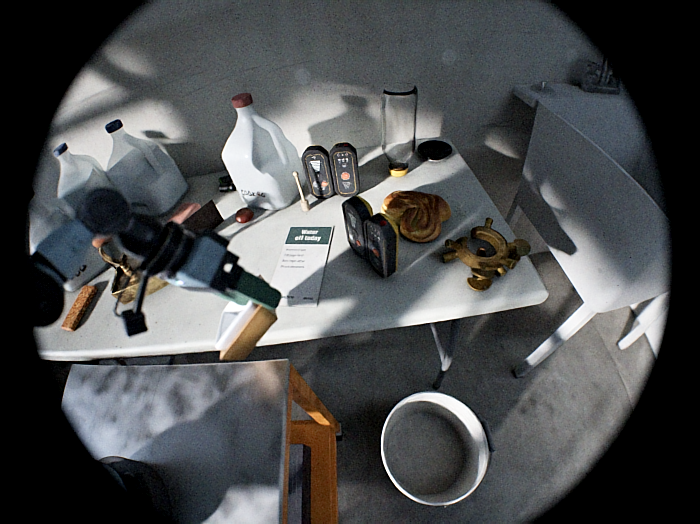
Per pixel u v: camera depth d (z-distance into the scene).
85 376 0.481
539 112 0.703
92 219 0.235
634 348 1.039
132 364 1.281
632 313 1.142
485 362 1.122
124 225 0.259
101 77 0.645
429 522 0.801
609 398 0.941
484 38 0.688
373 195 0.726
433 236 0.595
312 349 1.249
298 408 1.093
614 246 0.541
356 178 0.686
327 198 0.740
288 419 0.437
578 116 0.741
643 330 0.908
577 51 0.701
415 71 0.748
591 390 0.978
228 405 0.432
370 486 0.895
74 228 0.224
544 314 1.217
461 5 0.626
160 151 0.770
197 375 0.469
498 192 1.105
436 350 1.182
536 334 1.164
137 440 0.401
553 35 0.673
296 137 0.864
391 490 0.880
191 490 0.353
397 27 0.662
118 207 0.253
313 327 0.506
